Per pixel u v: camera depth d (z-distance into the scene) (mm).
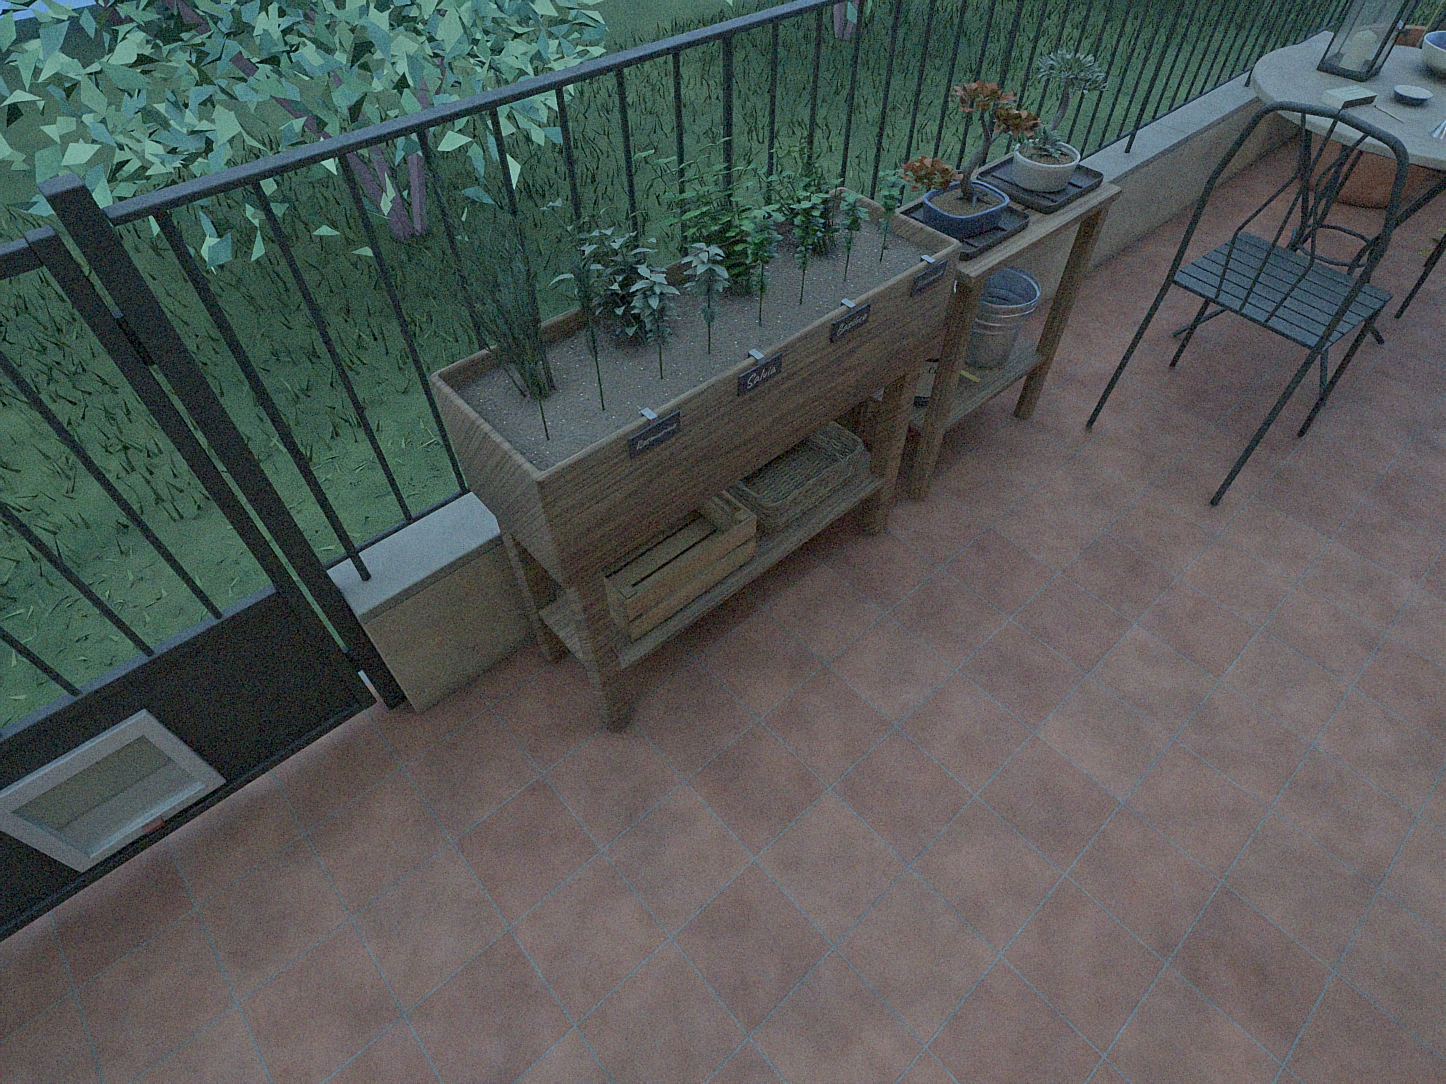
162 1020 1271
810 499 1705
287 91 1980
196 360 2377
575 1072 1227
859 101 3628
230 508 1147
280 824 1482
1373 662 1714
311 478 1216
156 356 961
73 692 1152
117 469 2115
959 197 1608
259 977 1313
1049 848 1454
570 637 1520
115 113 2039
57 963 1324
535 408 1152
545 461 1080
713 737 1600
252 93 2064
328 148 965
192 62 2145
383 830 1475
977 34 4388
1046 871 1427
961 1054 1243
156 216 891
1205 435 2197
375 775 1546
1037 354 2077
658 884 1413
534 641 1751
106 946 1342
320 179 3168
